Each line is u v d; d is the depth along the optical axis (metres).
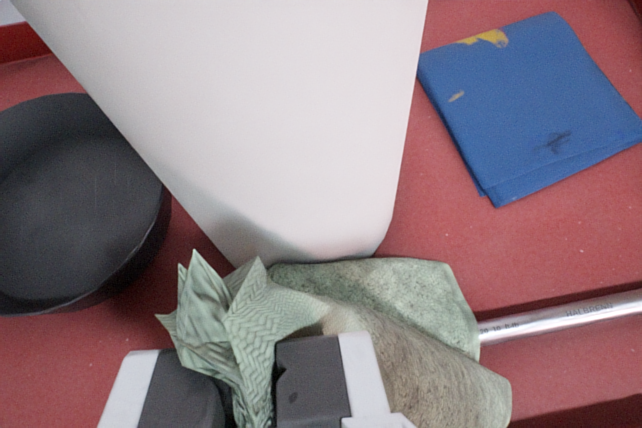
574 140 0.386
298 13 0.121
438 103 0.408
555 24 0.429
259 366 0.058
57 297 0.371
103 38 0.124
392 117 0.209
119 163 0.412
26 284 0.376
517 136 0.392
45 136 0.416
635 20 0.437
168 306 0.365
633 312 0.323
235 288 0.071
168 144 0.176
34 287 0.375
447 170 0.393
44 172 0.414
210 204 0.227
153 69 0.133
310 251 0.287
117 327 0.362
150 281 0.374
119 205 0.397
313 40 0.132
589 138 0.386
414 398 0.118
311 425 0.054
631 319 0.340
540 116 0.399
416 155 0.400
